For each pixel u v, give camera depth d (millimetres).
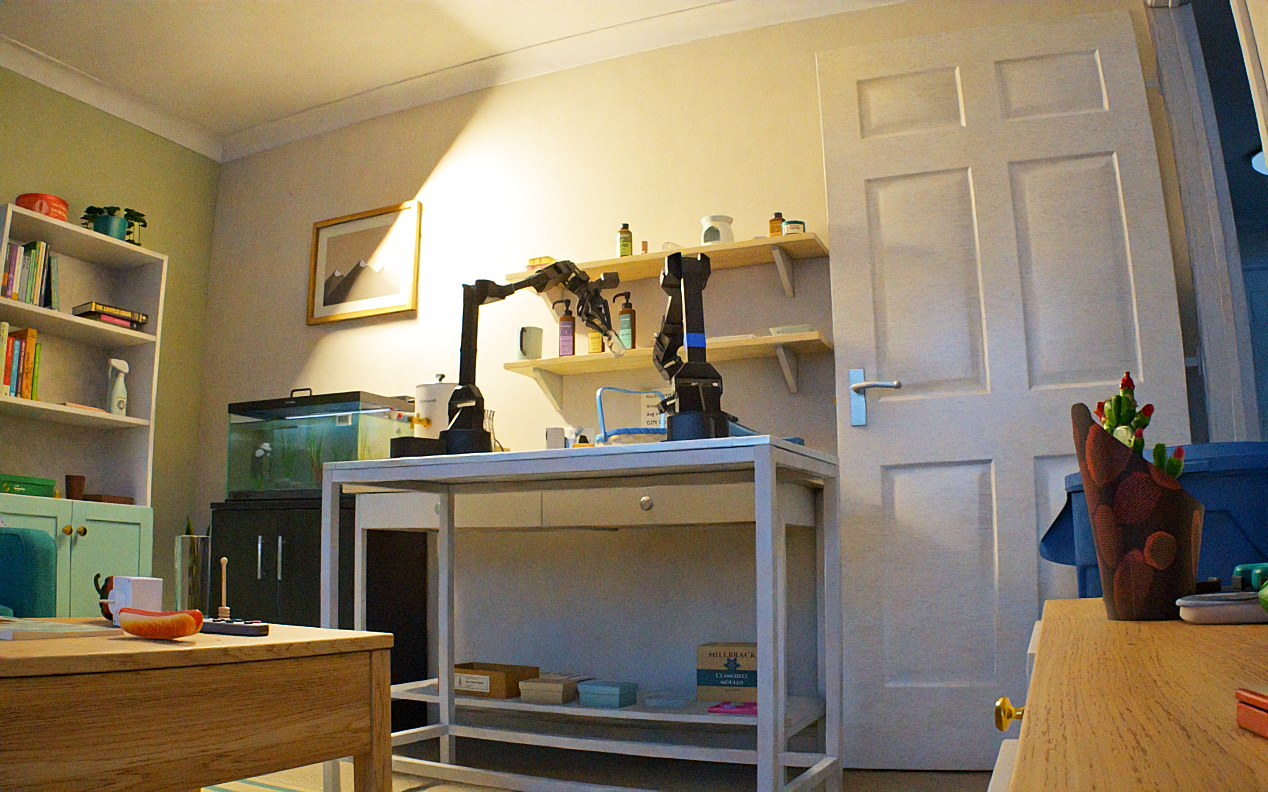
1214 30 2947
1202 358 2279
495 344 3266
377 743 1436
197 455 3801
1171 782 237
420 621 3180
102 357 3357
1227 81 3298
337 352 3551
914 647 2441
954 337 2510
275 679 1263
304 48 3228
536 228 3265
